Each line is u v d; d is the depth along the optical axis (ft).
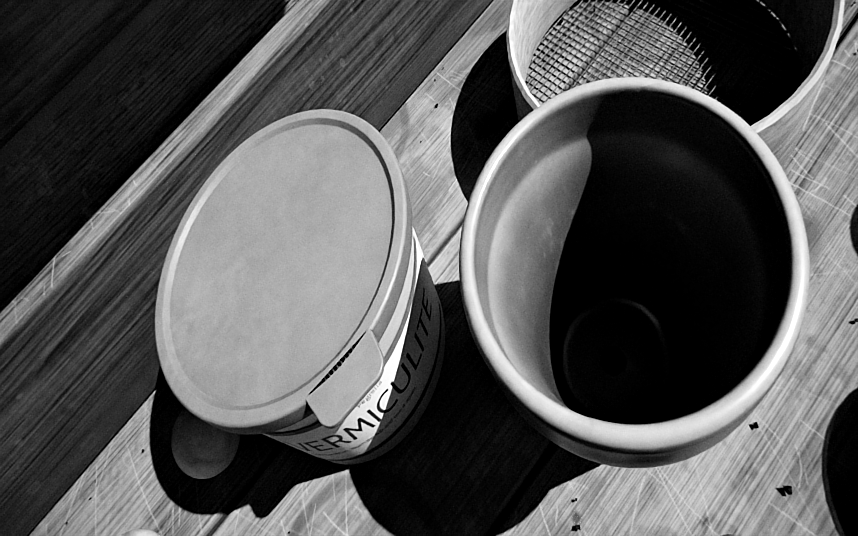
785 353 0.449
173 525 0.932
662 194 0.678
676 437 0.448
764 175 0.526
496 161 0.633
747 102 0.937
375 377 0.575
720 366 0.570
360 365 0.587
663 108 0.616
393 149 1.151
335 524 0.846
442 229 1.022
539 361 0.737
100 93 0.850
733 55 0.972
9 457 0.910
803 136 0.881
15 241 0.860
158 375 1.052
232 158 0.804
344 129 0.763
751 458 0.713
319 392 0.588
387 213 0.674
